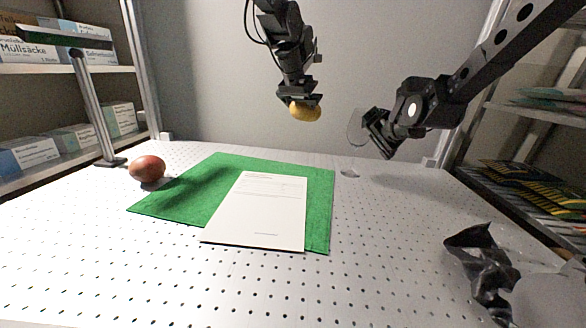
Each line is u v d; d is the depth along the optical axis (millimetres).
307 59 538
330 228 466
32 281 306
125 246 375
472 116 1438
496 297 310
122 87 1485
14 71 798
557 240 834
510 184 1167
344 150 870
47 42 463
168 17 704
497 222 543
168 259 359
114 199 491
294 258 384
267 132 855
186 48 741
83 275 325
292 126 839
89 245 370
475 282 334
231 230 426
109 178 569
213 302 302
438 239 464
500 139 1494
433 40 692
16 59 868
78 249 361
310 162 787
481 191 1453
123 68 1260
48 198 473
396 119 428
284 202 530
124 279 321
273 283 336
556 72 1301
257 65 752
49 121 1288
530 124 1440
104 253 358
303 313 299
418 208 569
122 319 273
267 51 731
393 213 538
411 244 443
